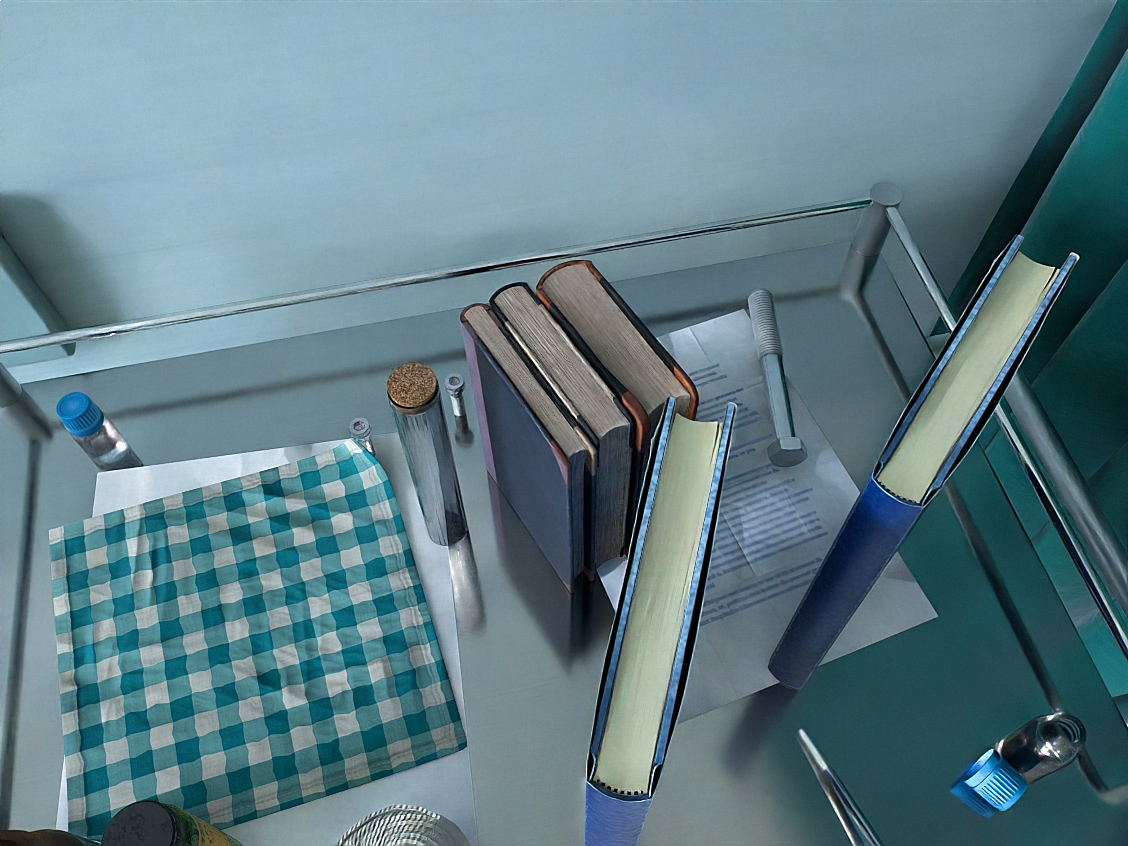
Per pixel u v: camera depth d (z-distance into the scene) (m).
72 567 0.560
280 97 0.591
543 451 0.446
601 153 0.686
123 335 0.737
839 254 0.686
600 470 0.456
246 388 0.628
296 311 0.756
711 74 0.648
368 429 0.569
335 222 0.687
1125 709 0.534
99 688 0.522
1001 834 0.481
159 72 0.560
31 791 0.495
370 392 0.626
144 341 0.748
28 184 0.605
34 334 0.684
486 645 0.535
